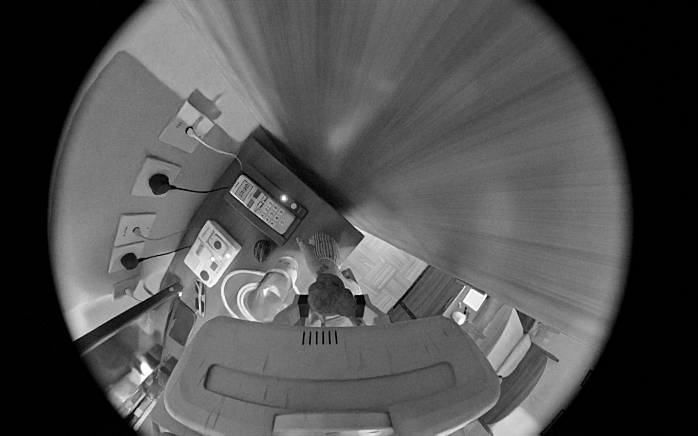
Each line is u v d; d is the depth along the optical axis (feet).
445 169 0.244
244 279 1.271
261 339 0.256
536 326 3.457
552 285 0.168
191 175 0.890
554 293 0.170
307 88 0.314
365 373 0.204
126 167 0.400
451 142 0.189
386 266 4.209
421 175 0.316
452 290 3.076
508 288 0.339
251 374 0.186
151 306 0.644
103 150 0.251
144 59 0.202
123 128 0.295
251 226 1.249
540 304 0.232
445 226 0.411
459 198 0.272
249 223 1.244
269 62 0.288
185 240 1.158
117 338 0.339
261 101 0.604
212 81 0.545
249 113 0.982
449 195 0.292
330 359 0.231
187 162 0.784
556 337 2.680
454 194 0.276
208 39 0.292
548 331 3.032
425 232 0.578
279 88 0.392
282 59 0.255
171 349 1.172
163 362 1.238
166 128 0.490
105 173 0.302
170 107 0.449
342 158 0.582
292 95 0.388
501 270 0.315
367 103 0.245
